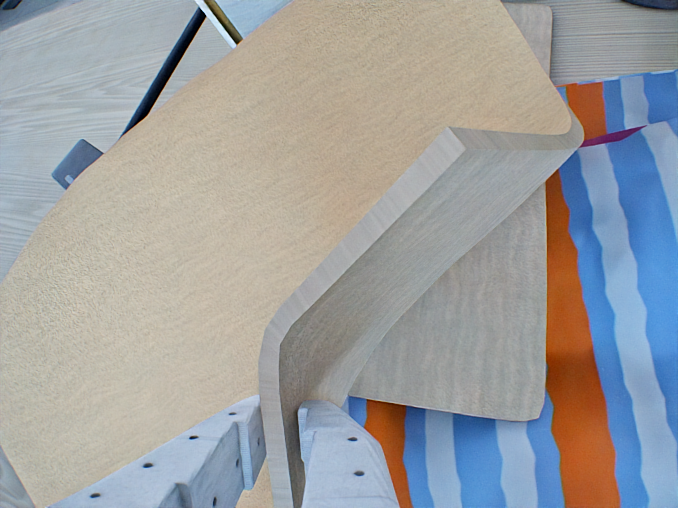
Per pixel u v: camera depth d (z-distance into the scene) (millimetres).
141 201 162
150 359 161
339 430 91
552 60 236
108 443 159
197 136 166
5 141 477
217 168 165
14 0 3791
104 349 158
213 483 84
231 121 167
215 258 165
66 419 157
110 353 159
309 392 114
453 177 71
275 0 217
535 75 151
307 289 84
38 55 555
